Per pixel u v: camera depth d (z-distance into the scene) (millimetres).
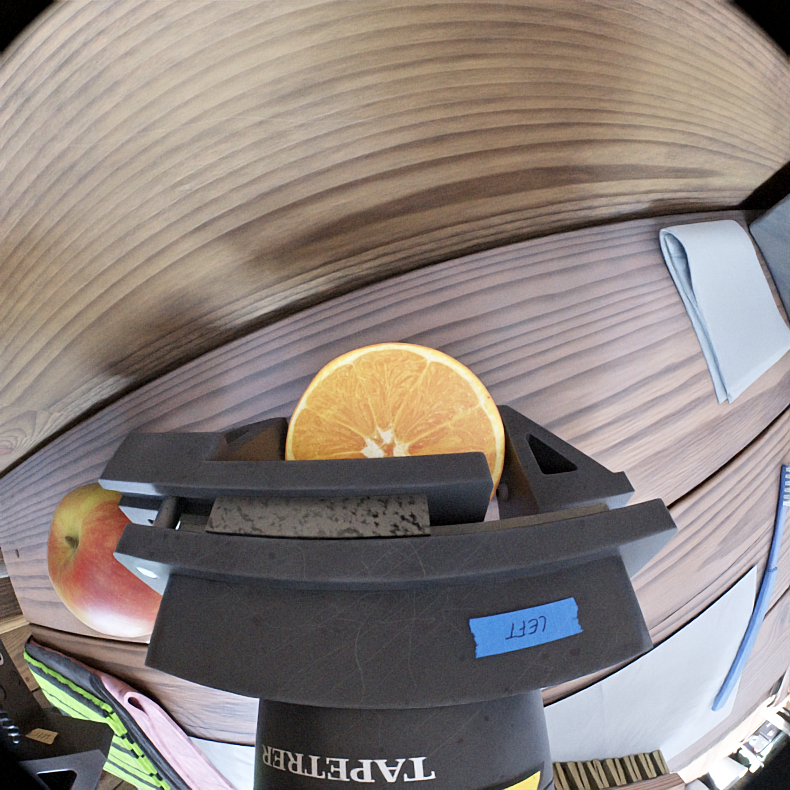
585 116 73
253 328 161
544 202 125
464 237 142
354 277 149
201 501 64
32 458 155
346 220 107
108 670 132
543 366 136
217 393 146
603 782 77
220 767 116
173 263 91
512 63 53
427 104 65
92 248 64
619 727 104
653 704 103
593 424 131
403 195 102
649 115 68
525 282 141
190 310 122
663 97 57
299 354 145
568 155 94
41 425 141
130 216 63
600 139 84
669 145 84
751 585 106
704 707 94
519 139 84
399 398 107
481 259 144
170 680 130
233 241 95
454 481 56
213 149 58
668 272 136
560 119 75
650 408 130
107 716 104
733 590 108
